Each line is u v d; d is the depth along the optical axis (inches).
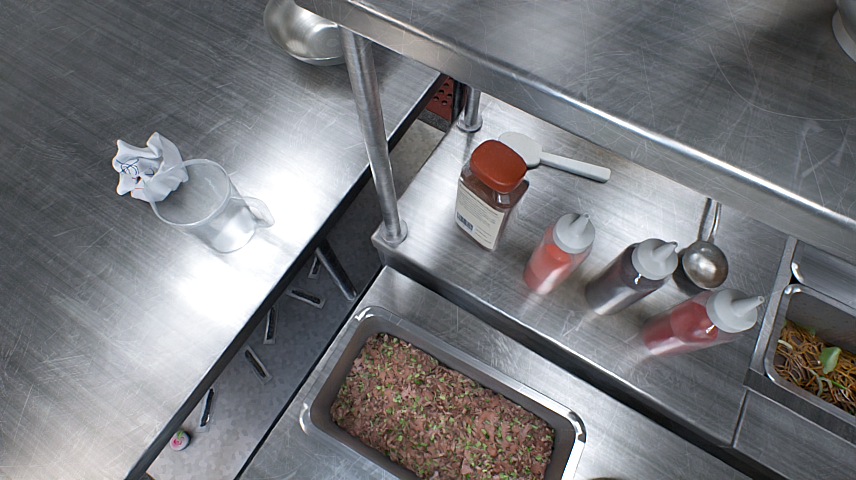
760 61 10.63
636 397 25.92
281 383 49.58
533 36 10.89
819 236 9.51
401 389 22.83
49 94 35.26
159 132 33.86
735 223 29.42
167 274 29.22
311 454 23.57
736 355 25.91
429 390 22.97
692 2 11.43
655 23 11.11
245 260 29.68
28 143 33.33
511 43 10.79
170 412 25.79
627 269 22.56
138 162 31.22
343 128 34.17
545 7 11.31
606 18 11.17
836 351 28.13
